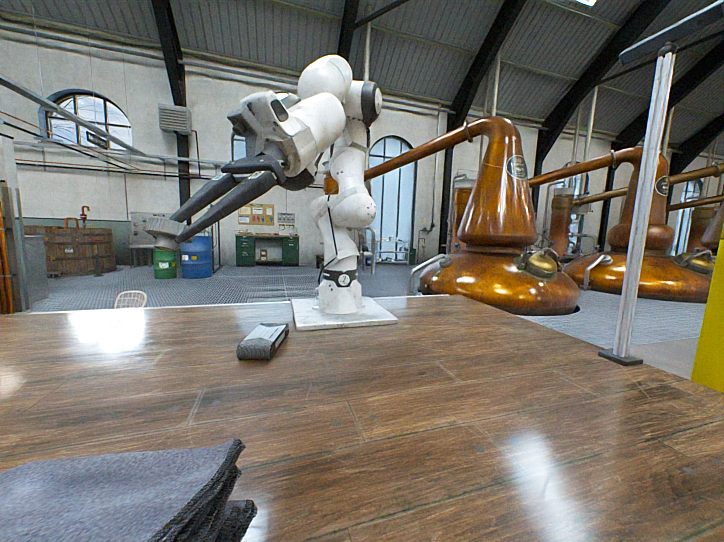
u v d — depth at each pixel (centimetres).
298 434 40.5
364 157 93.6
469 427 43.2
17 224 350.1
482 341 77.5
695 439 42.7
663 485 34.5
